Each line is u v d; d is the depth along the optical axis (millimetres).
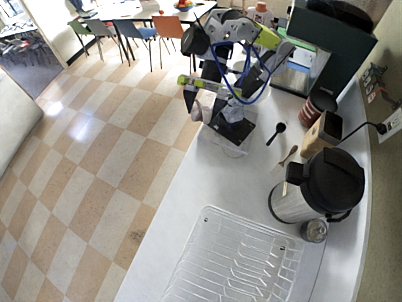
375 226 329
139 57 2482
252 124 697
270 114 750
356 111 564
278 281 464
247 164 651
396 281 200
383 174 362
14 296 1031
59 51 2308
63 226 1405
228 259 510
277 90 816
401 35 326
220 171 644
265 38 352
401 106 331
